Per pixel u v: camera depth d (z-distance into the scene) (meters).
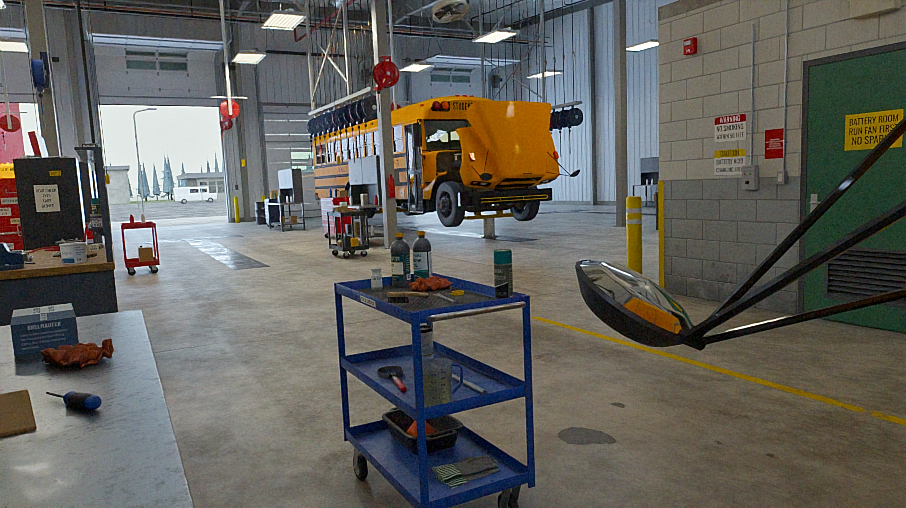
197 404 3.943
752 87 5.779
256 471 2.965
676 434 3.177
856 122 5.027
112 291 4.321
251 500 2.690
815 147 5.336
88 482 0.985
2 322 4.040
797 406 3.482
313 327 5.980
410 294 2.416
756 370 4.133
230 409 3.825
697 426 3.266
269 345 5.360
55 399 1.401
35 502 0.928
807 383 3.844
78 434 1.187
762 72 5.709
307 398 3.963
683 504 2.506
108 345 1.719
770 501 2.501
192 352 5.239
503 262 2.254
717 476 2.723
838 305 1.084
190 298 7.946
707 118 6.272
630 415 3.453
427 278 2.760
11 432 1.203
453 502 2.194
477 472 2.412
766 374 4.044
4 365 1.711
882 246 4.945
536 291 7.375
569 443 3.124
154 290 8.746
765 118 5.725
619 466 2.855
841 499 2.495
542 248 11.884
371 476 2.862
